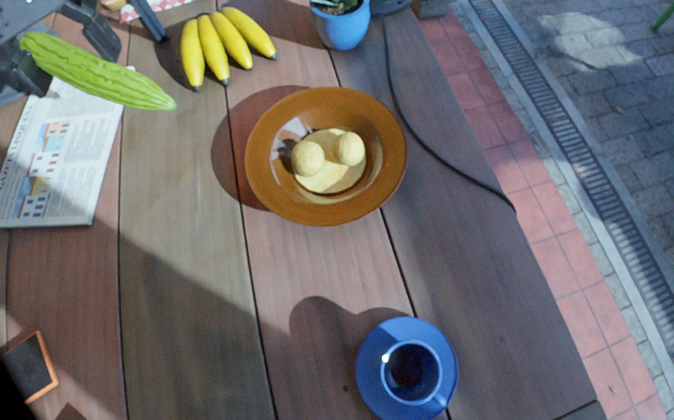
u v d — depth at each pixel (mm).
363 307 441
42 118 551
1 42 248
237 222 487
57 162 513
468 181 522
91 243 467
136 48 636
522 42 1721
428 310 440
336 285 452
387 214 496
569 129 1489
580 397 394
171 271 453
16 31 247
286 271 459
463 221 494
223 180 515
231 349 414
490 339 425
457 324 433
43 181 497
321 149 503
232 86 596
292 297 444
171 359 405
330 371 407
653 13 1888
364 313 437
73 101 567
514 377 405
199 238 475
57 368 389
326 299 444
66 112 557
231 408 384
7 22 235
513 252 475
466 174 521
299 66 618
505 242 481
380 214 498
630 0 1929
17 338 400
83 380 386
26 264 447
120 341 413
